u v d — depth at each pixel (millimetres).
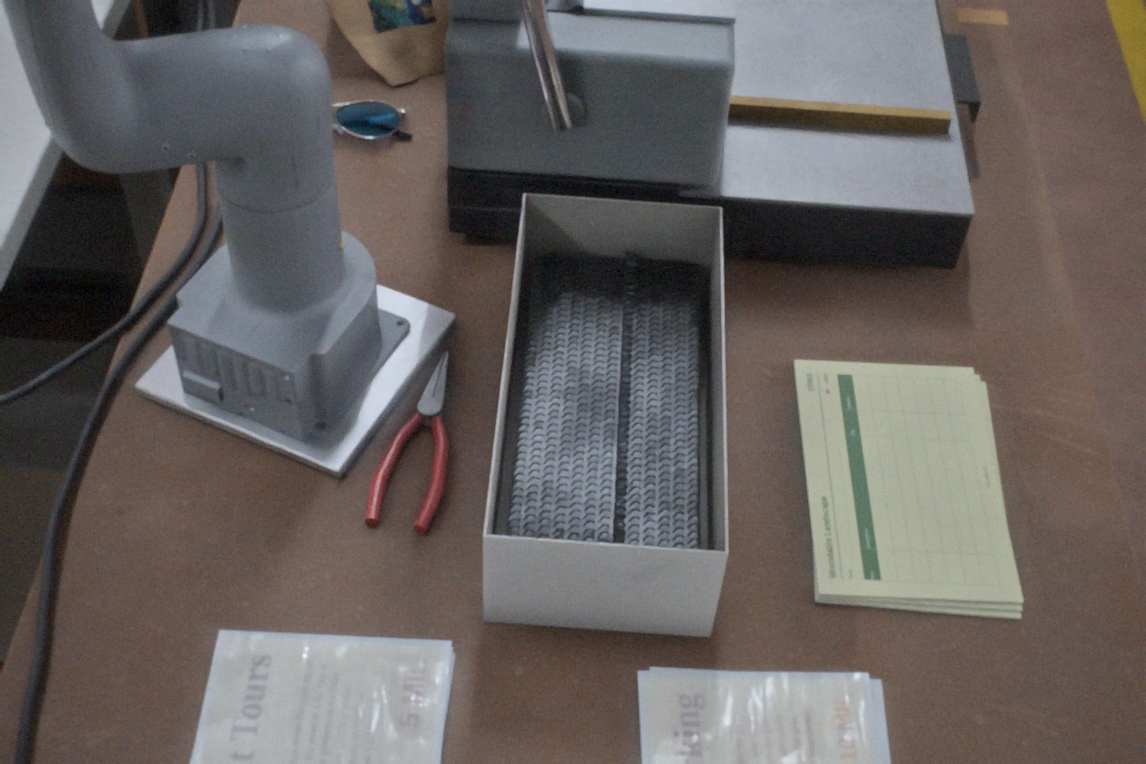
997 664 981
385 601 991
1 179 1251
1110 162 2767
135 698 934
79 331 2358
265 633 966
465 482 1061
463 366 1135
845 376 1137
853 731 941
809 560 1029
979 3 1497
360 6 1337
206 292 1054
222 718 924
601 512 993
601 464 1022
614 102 1105
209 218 1232
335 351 1035
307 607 985
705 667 969
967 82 1312
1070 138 2809
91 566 998
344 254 1084
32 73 833
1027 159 1335
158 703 932
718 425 1015
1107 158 2774
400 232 1231
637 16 1107
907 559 1025
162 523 1024
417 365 1120
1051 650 990
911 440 1097
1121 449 2298
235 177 960
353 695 939
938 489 1068
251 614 979
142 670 947
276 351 1020
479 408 1108
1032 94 2896
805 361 1146
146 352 1129
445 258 1213
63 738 913
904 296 1209
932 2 1361
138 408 1092
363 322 1062
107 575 994
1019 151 1342
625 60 1078
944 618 1003
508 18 1091
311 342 1027
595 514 994
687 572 929
